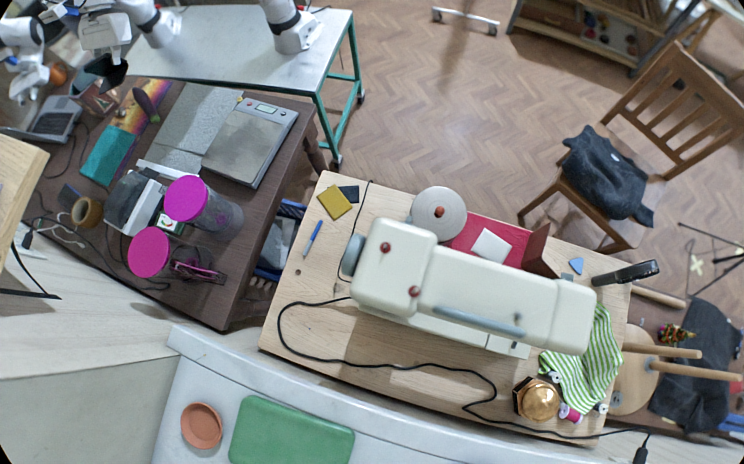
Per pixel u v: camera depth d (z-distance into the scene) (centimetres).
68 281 55.7
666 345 92.1
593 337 64.4
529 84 171.5
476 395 65.1
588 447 62.5
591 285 69.7
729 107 68.7
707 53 178.7
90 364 30.8
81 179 86.0
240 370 48.1
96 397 31.1
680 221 145.1
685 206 147.1
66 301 45.0
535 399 56.2
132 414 38.3
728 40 183.9
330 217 77.5
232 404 46.6
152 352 44.1
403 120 168.0
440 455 43.2
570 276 46.9
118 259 77.7
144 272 56.9
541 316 42.1
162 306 74.8
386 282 44.5
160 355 44.5
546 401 55.2
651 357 89.9
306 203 158.1
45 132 91.5
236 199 80.2
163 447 44.7
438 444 43.7
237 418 44.5
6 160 28.4
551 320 42.1
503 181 156.1
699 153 86.9
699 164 153.5
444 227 60.9
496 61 176.9
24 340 26.5
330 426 43.8
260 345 70.3
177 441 45.0
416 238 46.0
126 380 36.4
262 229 78.7
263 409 44.7
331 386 64.6
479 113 167.2
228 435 45.2
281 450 43.0
